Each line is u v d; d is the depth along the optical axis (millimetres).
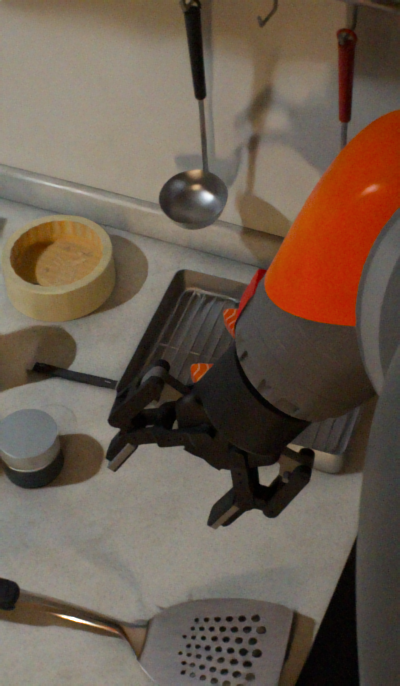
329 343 694
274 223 1303
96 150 1331
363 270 533
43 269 1339
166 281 1339
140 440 851
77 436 1202
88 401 1231
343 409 747
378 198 633
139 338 1285
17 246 1334
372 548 308
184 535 1123
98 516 1139
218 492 1153
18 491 1161
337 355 697
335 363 703
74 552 1114
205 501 1147
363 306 522
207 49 1163
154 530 1127
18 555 1113
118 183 1356
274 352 725
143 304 1317
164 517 1136
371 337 509
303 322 698
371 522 309
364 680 324
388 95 1115
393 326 477
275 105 1181
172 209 1246
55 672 1033
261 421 775
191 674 1028
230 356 784
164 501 1148
